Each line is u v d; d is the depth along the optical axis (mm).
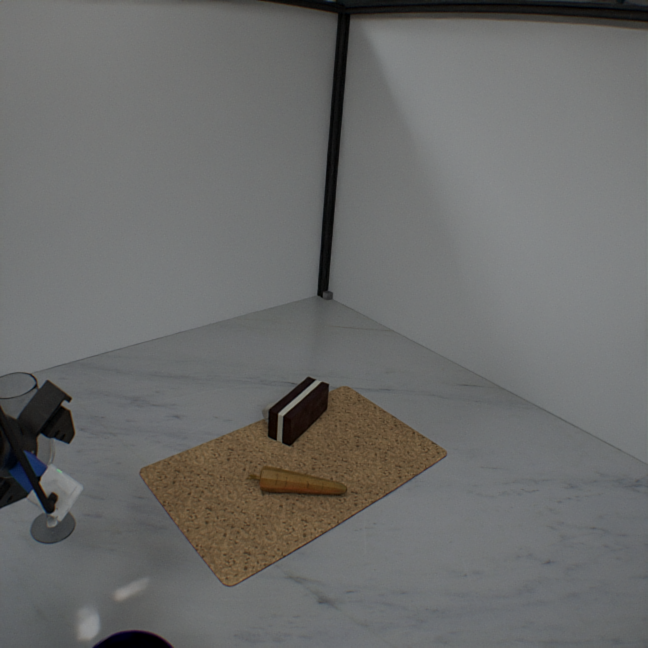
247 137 1031
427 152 998
